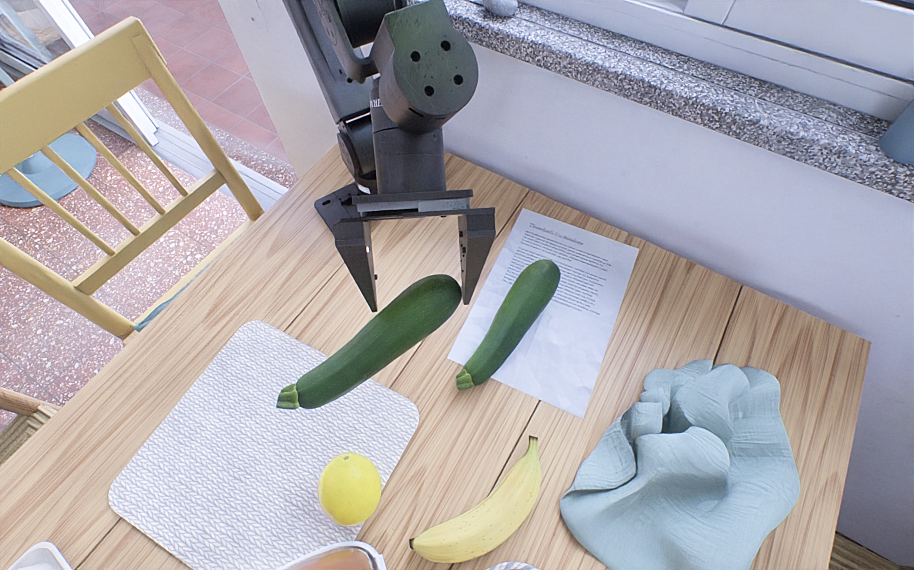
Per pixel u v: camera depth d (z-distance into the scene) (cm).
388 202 37.3
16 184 165.9
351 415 51.6
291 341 56.1
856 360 54.5
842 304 56.3
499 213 66.1
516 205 66.8
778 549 45.0
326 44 51.0
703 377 47.4
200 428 51.1
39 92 63.5
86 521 47.0
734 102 43.3
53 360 135.6
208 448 50.0
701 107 44.1
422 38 29.3
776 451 47.0
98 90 69.4
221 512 46.9
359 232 37.2
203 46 211.0
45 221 161.5
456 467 49.1
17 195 164.0
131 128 75.9
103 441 51.0
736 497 42.9
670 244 64.3
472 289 42.9
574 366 54.5
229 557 44.9
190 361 55.5
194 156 175.7
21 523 47.0
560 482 48.3
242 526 46.2
